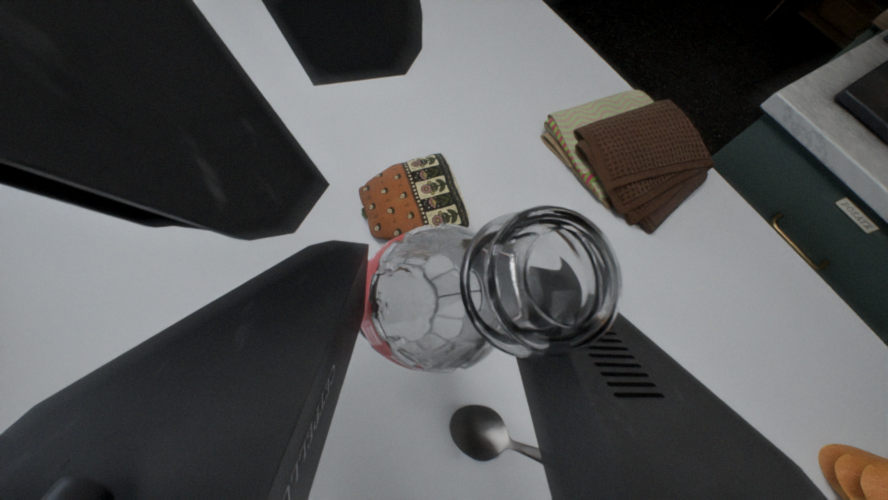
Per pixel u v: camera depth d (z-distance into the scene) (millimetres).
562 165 450
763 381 368
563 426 69
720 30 2285
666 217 432
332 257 89
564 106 497
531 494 293
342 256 90
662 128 435
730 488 51
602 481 54
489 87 490
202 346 58
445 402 313
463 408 297
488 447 302
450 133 444
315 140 409
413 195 366
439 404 312
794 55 2307
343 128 422
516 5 583
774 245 450
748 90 2048
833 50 2427
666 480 50
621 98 471
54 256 313
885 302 517
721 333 384
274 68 446
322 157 401
